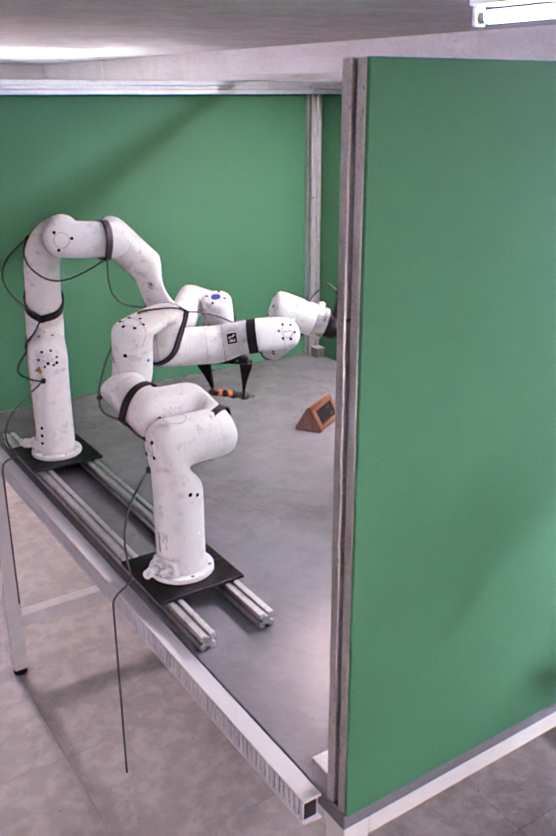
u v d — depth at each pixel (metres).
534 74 0.954
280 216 2.983
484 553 1.158
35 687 2.817
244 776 2.450
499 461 1.118
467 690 1.229
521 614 1.250
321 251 3.065
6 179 2.440
